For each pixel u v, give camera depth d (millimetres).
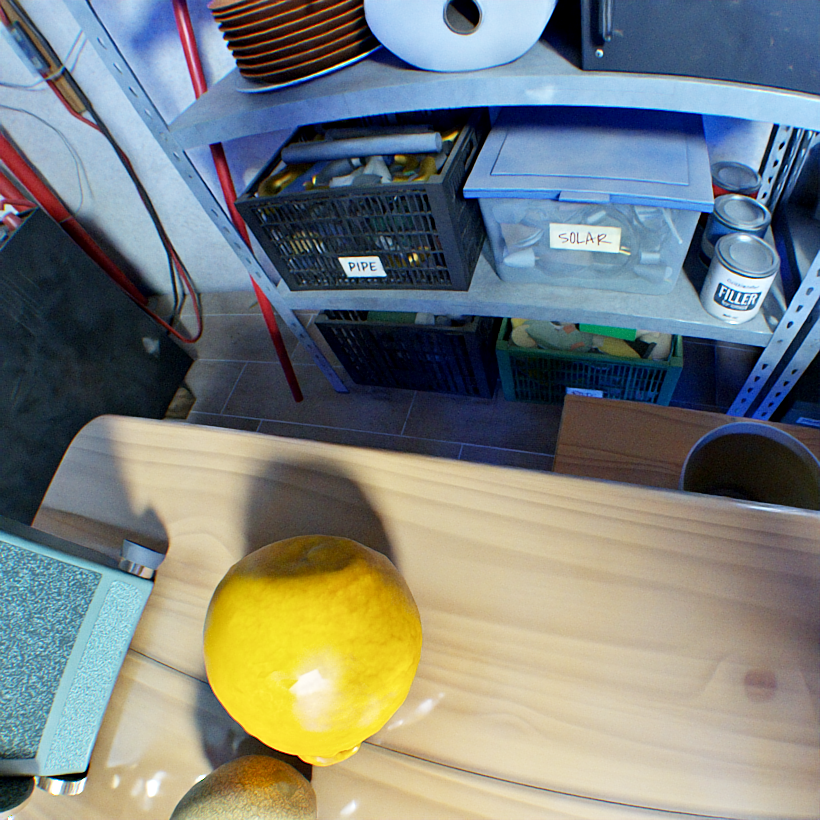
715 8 311
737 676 150
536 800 142
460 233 712
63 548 149
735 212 663
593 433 581
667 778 139
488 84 427
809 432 545
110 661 166
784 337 677
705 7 313
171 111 814
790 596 158
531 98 435
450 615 172
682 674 153
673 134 606
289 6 398
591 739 148
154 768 157
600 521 179
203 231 1189
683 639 158
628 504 180
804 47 316
